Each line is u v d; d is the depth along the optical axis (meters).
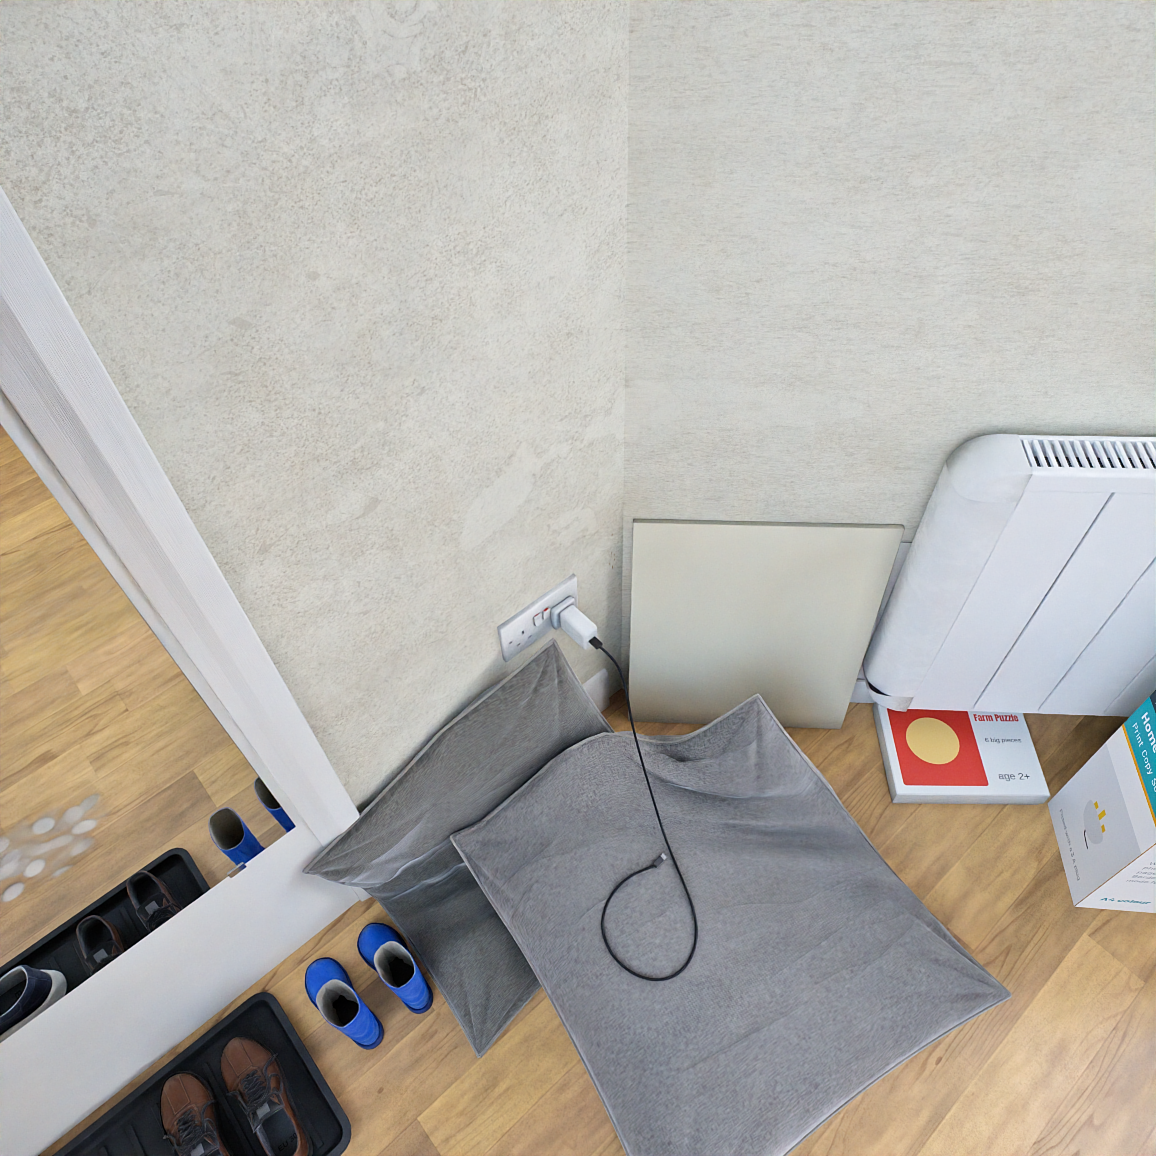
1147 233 0.905
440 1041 1.313
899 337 1.023
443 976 1.311
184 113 0.581
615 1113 1.150
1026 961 1.355
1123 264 0.933
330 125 0.653
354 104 0.656
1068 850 1.432
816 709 1.578
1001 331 1.008
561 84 0.770
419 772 1.263
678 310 1.012
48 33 0.508
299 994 1.362
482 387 0.931
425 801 1.277
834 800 1.357
